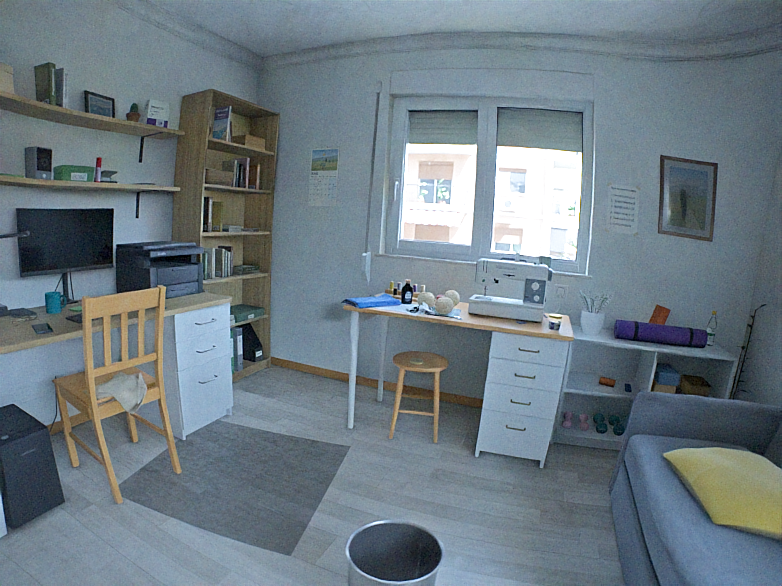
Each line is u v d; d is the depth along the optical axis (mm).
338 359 3148
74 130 1734
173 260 2351
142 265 1961
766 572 752
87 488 1439
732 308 2043
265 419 2403
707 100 1931
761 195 1892
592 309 2199
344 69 2808
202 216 2417
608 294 2372
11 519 1157
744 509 836
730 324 2058
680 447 1302
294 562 1279
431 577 950
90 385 1323
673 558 797
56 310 1562
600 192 2305
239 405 2551
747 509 835
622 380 2315
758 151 1867
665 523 910
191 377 2042
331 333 3139
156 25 2027
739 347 2047
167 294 2069
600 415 2326
